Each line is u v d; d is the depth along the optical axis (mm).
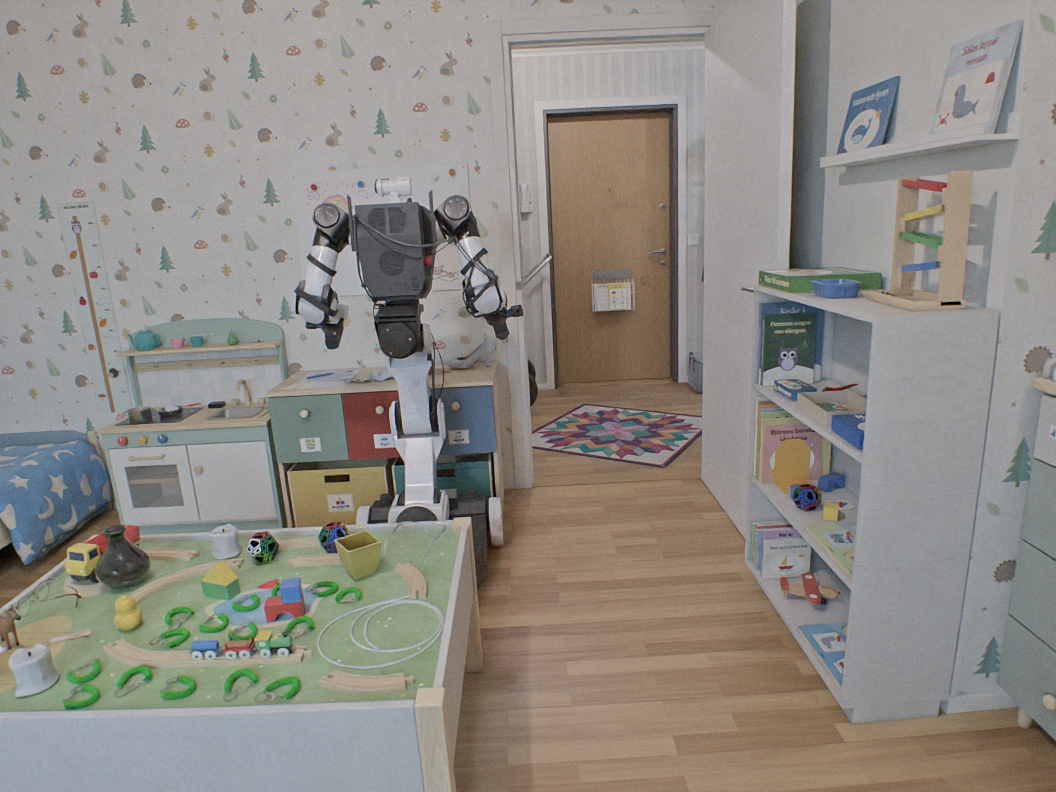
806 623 2015
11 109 2882
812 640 1917
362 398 2775
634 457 3690
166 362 3135
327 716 1163
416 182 2984
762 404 2236
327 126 2930
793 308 2167
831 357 2230
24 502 2682
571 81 4764
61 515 2872
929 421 1487
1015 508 1561
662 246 5195
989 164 1448
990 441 1518
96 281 3076
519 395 3235
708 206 2950
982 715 1679
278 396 2763
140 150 2938
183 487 2944
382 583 1610
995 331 1439
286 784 1198
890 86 1792
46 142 2920
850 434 1609
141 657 1335
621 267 5230
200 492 2951
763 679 1879
